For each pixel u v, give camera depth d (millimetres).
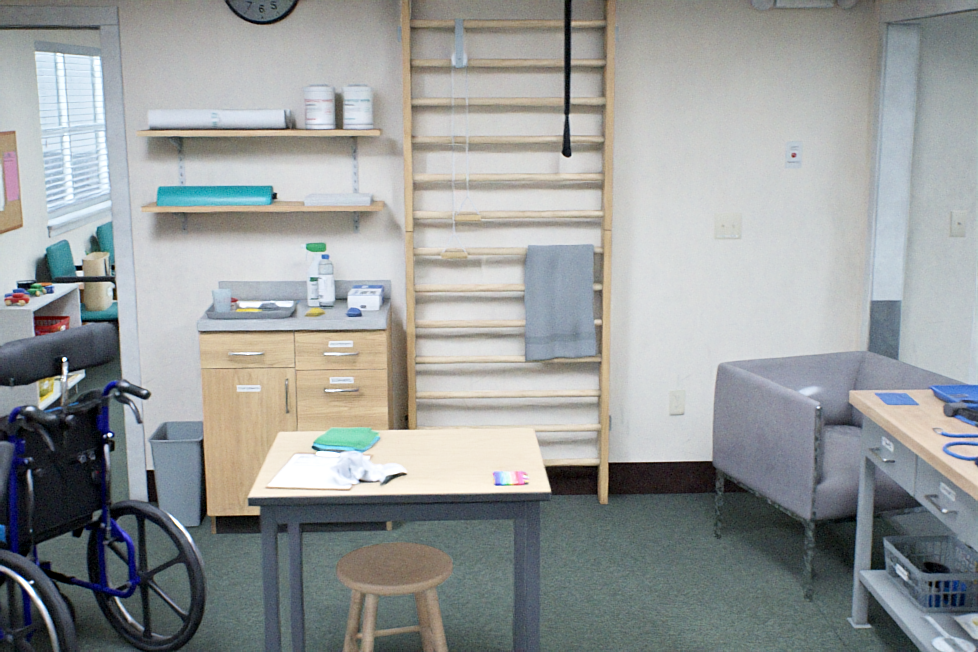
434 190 5162
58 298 7185
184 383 5277
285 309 4954
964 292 5346
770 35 5098
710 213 5232
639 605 4285
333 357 4795
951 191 5258
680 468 5440
